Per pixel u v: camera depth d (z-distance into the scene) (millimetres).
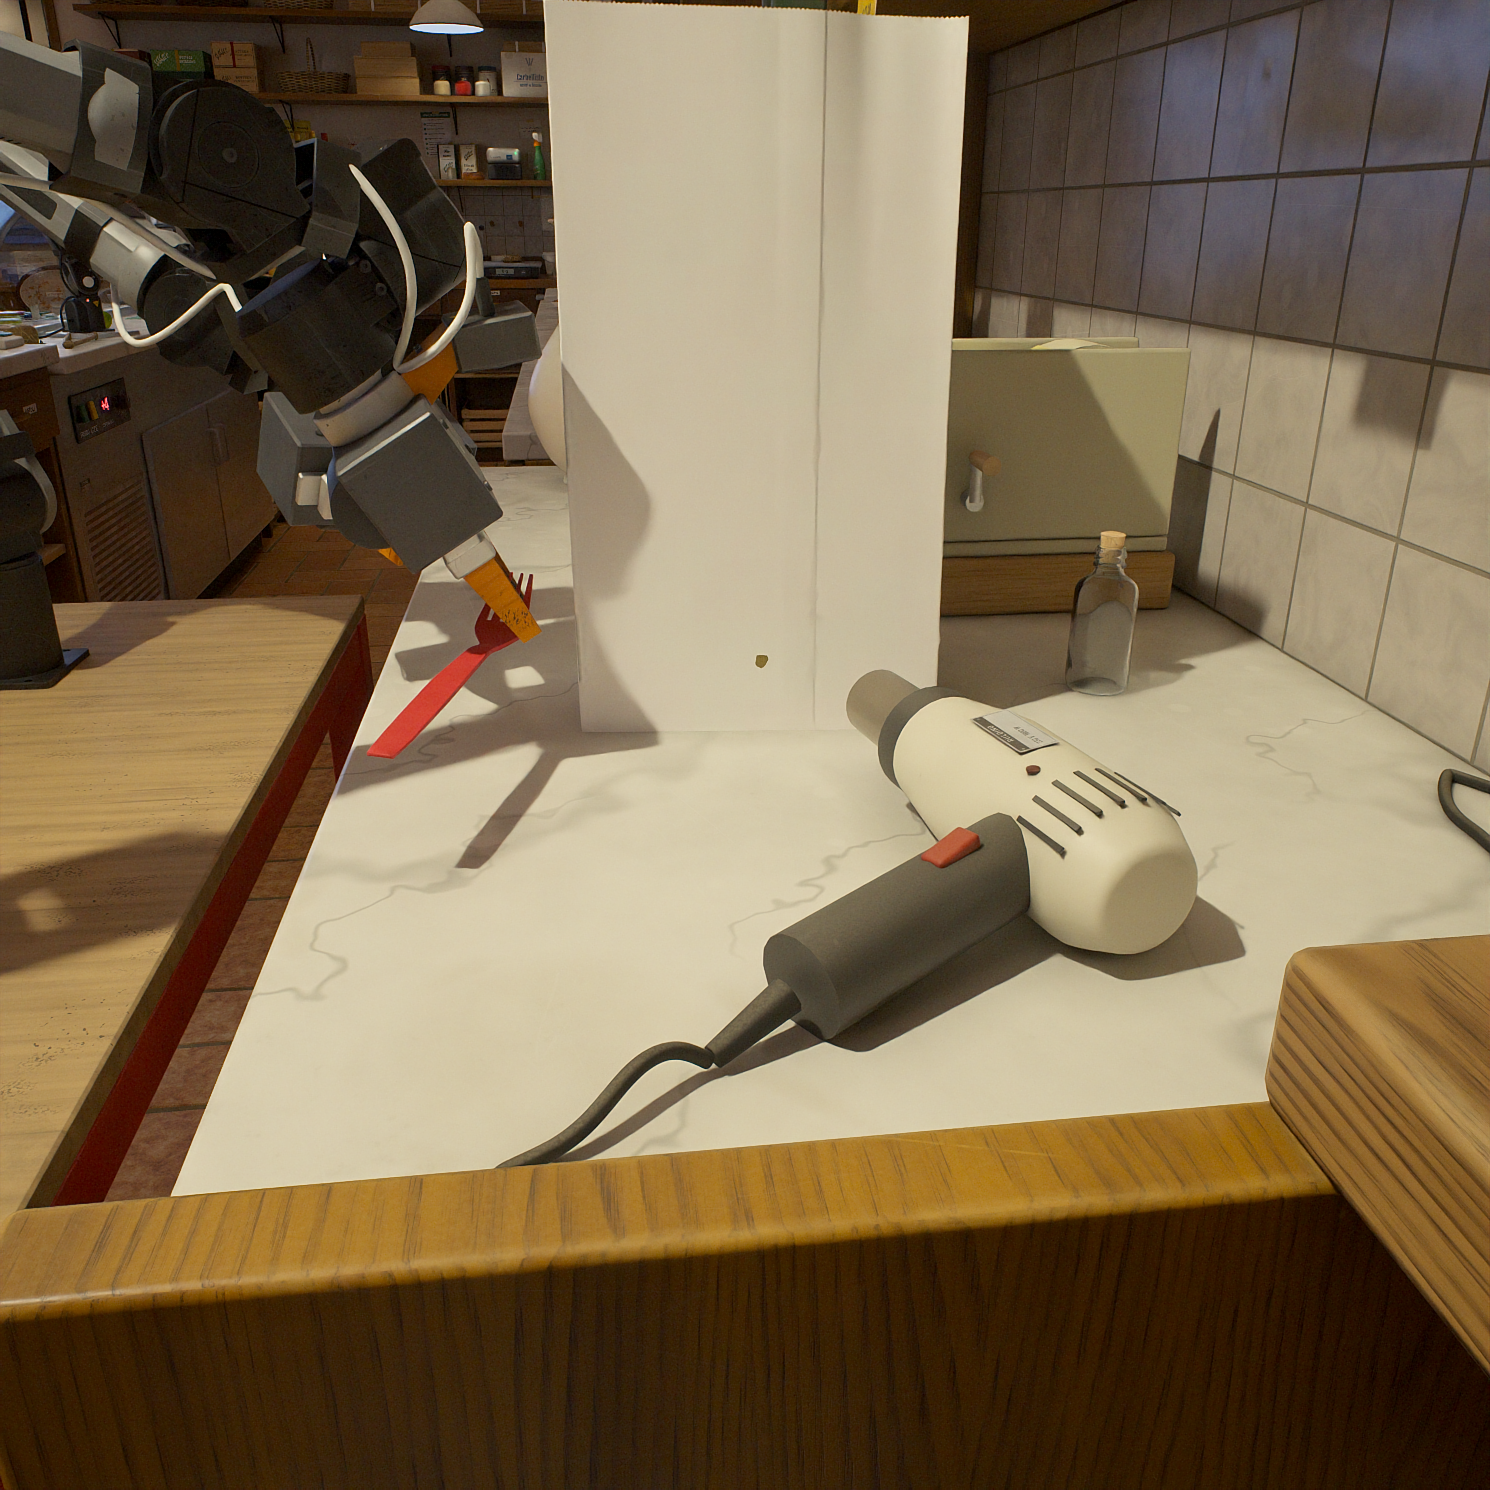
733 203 653
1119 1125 238
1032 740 556
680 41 624
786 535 718
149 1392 207
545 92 6418
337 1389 212
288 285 595
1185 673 860
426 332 7004
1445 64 708
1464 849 620
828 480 709
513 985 507
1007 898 507
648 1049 435
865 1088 448
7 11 6410
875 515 719
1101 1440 242
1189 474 1027
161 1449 212
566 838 627
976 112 1468
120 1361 204
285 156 561
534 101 6399
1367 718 783
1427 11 721
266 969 518
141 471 3487
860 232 667
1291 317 871
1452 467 718
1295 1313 236
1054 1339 230
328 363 605
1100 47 1156
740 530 716
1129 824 497
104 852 680
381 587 4428
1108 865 490
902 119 652
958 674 856
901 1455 236
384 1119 431
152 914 620
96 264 799
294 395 617
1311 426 854
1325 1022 219
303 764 892
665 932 545
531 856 609
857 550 725
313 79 6266
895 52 642
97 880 651
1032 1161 229
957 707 607
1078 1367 233
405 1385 214
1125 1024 484
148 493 3536
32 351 2700
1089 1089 448
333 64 6482
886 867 601
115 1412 208
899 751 620
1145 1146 233
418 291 626
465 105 6550
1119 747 738
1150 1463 246
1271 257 892
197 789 755
